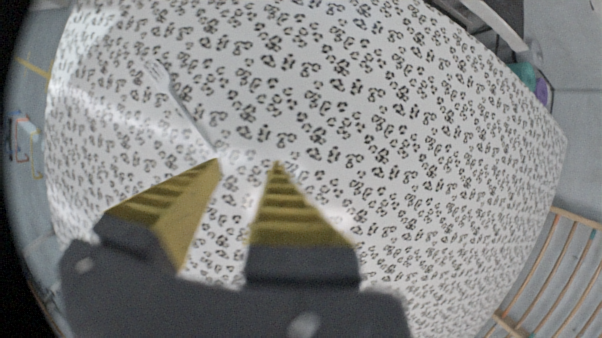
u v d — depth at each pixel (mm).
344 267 61
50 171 154
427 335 579
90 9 157
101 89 221
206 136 315
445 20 408
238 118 328
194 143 310
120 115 249
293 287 59
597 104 778
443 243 495
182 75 286
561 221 904
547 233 975
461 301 589
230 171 335
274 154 353
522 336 682
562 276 733
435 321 569
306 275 57
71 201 197
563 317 567
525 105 527
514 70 762
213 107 312
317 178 380
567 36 629
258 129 340
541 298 794
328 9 340
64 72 155
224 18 291
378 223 428
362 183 405
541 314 725
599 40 471
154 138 283
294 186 106
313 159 373
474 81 451
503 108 494
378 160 407
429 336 586
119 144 255
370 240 429
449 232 494
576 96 954
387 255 449
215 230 337
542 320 638
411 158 427
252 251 61
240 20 301
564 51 740
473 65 445
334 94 367
